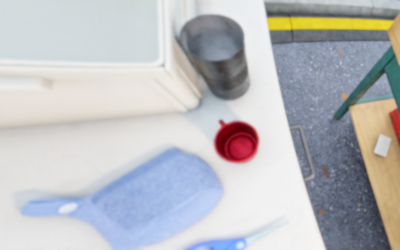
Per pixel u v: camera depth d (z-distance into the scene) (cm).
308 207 51.0
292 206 49.4
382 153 111.2
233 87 45.4
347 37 164.5
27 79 26.2
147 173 38.1
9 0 41.1
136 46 45.2
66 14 42.9
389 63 80.6
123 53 43.8
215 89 44.4
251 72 55.6
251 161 48.7
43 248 33.6
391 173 116.1
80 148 37.6
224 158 40.0
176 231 37.3
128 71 28.6
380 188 110.4
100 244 35.1
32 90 26.4
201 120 46.5
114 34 44.4
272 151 51.7
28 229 33.7
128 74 29.1
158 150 41.3
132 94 34.5
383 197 109.4
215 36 42.0
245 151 48.5
